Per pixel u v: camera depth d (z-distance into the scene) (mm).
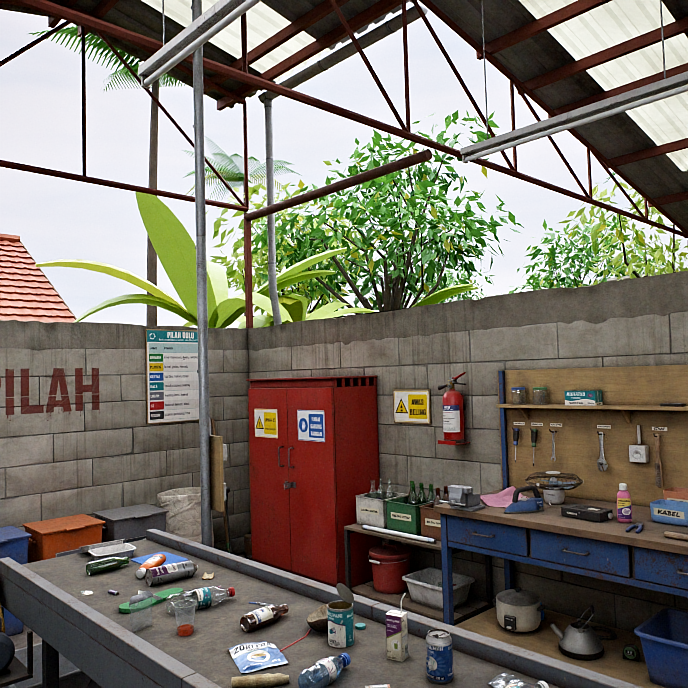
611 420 3426
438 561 4293
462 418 4072
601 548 2816
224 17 2065
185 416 5448
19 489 4537
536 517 3112
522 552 3100
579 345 3588
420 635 1852
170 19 5238
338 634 1793
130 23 5346
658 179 6968
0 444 4469
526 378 3800
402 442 4539
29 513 4573
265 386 5004
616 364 3435
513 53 5167
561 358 3670
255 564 2479
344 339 4987
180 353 5449
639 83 5292
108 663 1852
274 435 4875
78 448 4833
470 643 1725
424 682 1575
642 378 3310
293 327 5451
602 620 3474
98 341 4983
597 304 3513
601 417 3466
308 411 4586
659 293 3275
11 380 4537
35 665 3092
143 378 5221
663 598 3244
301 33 5225
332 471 4394
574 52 5071
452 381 4101
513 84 5287
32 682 3072
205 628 1960
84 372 4897
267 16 5101
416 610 3868
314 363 5249
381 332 4698
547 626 3438
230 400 5778
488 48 5059
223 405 5728
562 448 3628
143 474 5176
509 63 5333
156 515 4668
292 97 3648
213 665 1703
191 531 4959
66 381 4801
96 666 1915
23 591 2415
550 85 5528
